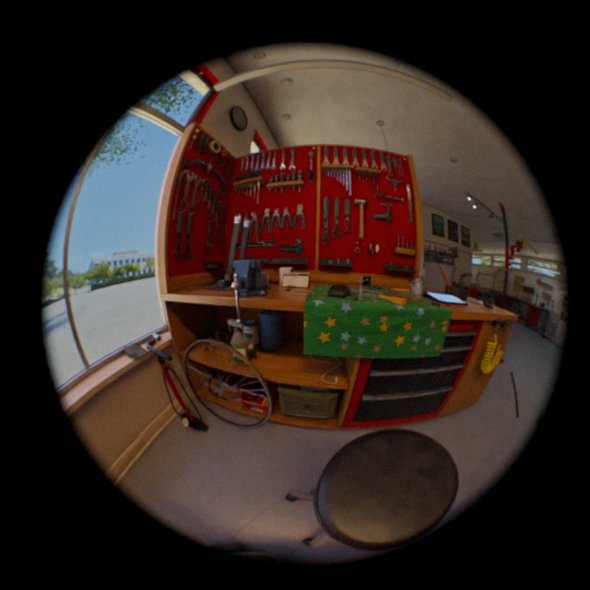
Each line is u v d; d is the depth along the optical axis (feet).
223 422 2.501
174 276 2.215
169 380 1.874
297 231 3.421
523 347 2.793
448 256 11.166
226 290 2.348
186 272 2.522
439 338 1.609
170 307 2.368
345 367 2.598
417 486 0.339
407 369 1.899
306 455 1.992
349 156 2.693
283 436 2.407
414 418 2.142
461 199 6.493
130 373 1.428
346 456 0.769
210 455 1.628
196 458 1.443
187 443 1.683
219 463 1.524
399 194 2.790
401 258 3.217
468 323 1.556
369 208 3.034
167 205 1.672
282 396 2.483
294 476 1.542
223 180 2.924
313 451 2.081
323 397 2.364
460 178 4.449
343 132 4.897
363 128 4.206
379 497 0.367
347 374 2.395
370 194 2.929
